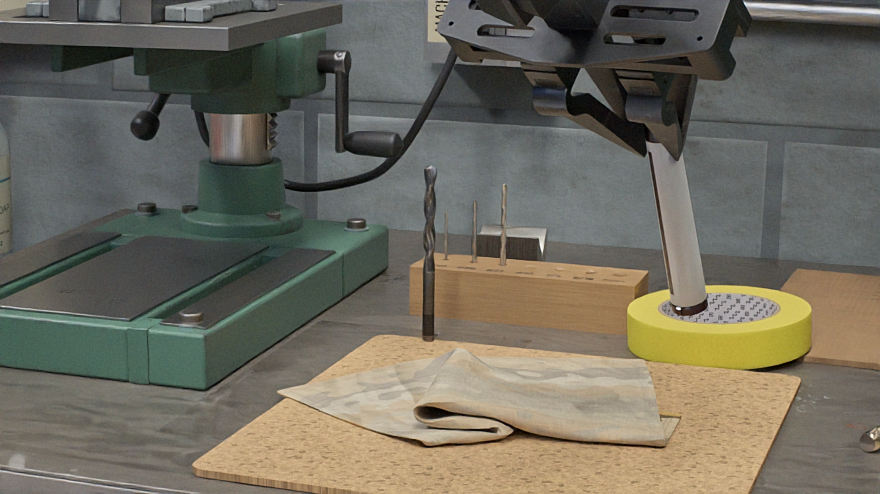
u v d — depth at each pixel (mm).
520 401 1011
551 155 1481
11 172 1638
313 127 1540
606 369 1092
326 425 981
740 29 793
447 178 1512
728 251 1453
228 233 1310
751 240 1445
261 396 1048
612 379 1071
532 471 912
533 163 1487
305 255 1249
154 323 1070
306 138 1545
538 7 761
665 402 1031
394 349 1135
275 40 1301
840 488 901
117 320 1074
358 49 1512
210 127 1330
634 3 806
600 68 882
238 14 1146
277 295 1154
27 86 1617
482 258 1261
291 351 1144
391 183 1528
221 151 1323
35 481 914
